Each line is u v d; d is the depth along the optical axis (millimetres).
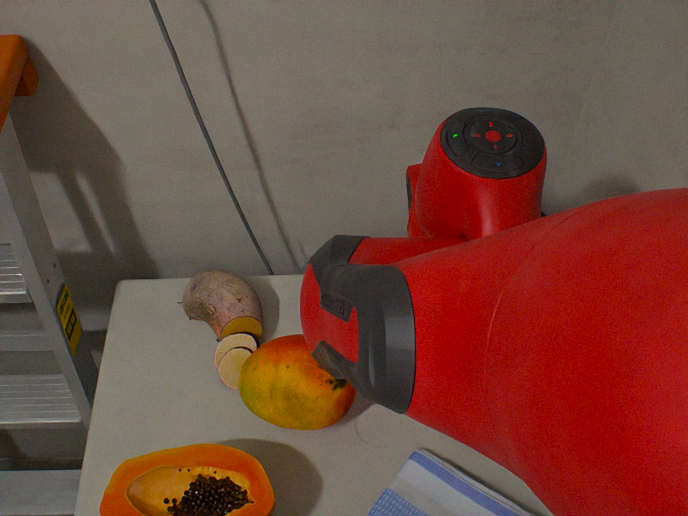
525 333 169
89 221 984
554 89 867
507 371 177
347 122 885
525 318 173
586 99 877
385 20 777
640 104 735
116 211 973
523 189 418
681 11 642
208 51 790
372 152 926
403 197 995
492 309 206
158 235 1017
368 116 880
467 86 855
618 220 163
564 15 786
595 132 854
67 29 752
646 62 717
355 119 882
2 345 982
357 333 294
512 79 851
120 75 804
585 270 154
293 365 748
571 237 178
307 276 445
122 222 991
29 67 760
